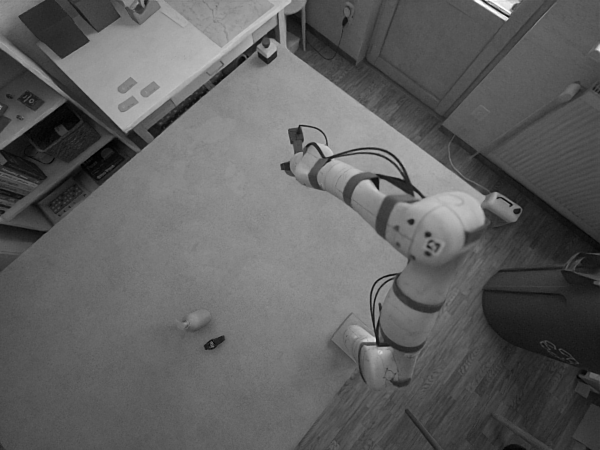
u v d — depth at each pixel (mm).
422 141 1855
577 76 1135
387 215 336
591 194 1371
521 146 1448
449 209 289
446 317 1573
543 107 1261
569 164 1340
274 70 1111
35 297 886
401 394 1474
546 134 1311
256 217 957
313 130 1044
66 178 1657
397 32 1690
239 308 881
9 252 1363
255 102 1073
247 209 964
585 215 1476
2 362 837
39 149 1236
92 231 941
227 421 802
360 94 1945
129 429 796
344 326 854
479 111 1556
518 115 1426
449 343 1539
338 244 935
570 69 1135
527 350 1532
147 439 790
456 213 287
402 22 1619
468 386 1485
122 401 813
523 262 1655
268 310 880
